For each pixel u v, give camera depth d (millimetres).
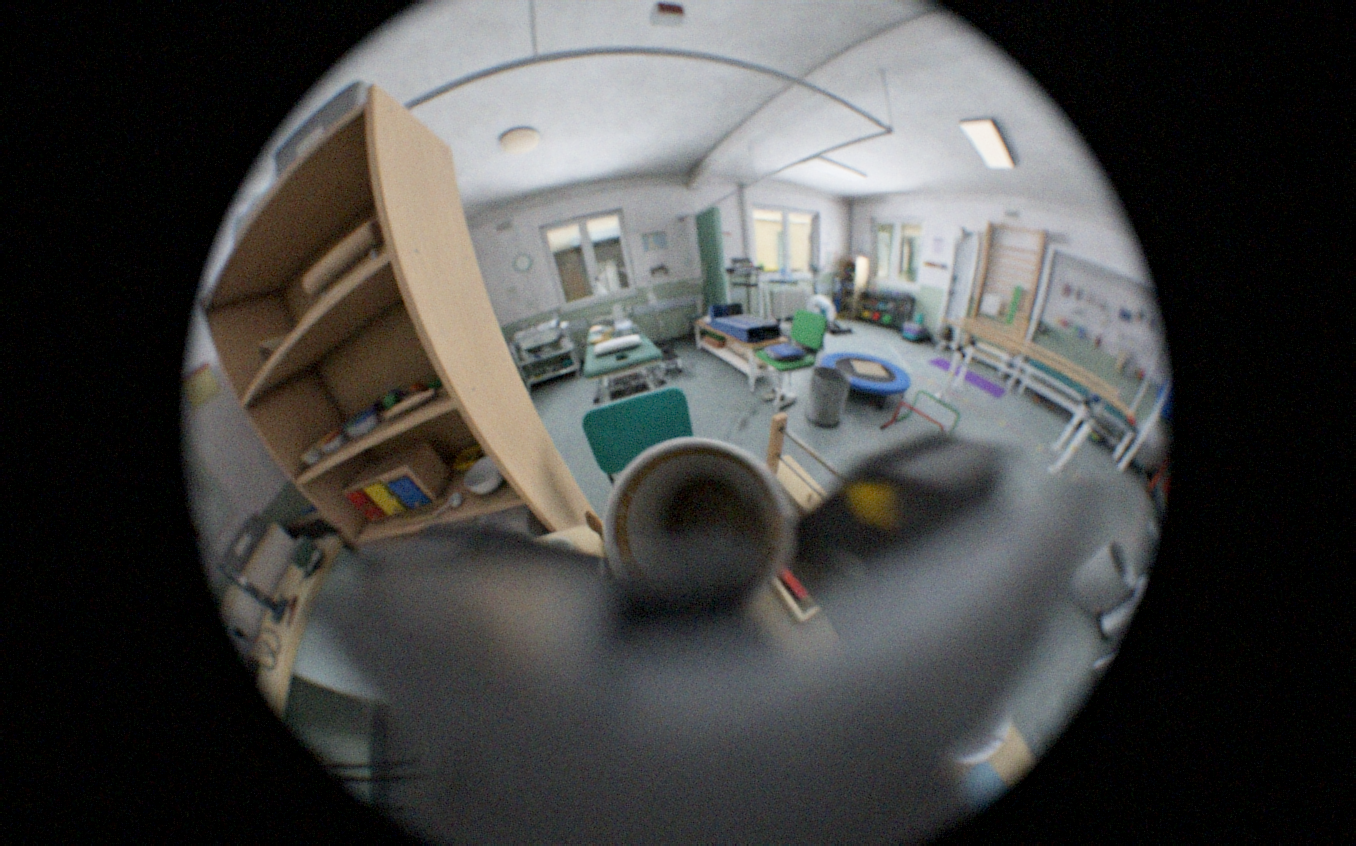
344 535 395
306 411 305
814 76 571
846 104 458
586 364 2013
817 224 3746
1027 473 822
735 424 2008
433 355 324
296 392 263
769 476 96
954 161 885
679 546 162
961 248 1937
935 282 2694
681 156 2080
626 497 116
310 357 264
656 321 3636
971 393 1773
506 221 2388
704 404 2338
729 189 3016
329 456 307
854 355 2384
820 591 63
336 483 396
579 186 2405
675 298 3847
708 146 1856
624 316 3778
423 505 539
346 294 190
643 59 559
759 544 121
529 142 1100
